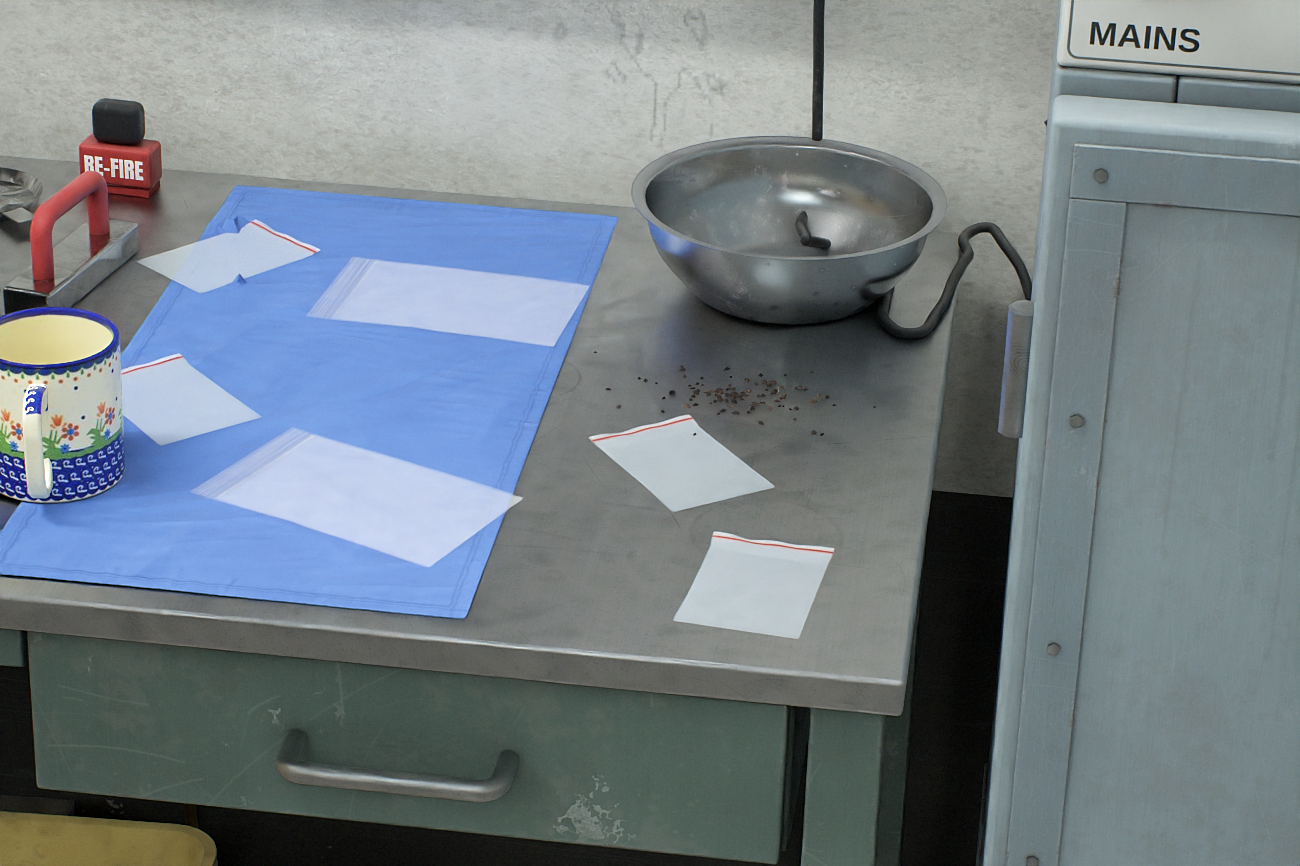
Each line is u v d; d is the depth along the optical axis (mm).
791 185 2243
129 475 1906
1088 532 1654
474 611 1778
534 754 1790
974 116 2268
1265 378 1606
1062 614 1677
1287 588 1655
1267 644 1671
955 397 2365
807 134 2290
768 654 1747
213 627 1768
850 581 1822
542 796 1802
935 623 2450
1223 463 1629
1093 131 1561
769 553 1848
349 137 2339
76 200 2118
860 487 1925
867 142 2287
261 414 1983
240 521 1859
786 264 2069
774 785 1778
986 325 2337
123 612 1771
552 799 1802
